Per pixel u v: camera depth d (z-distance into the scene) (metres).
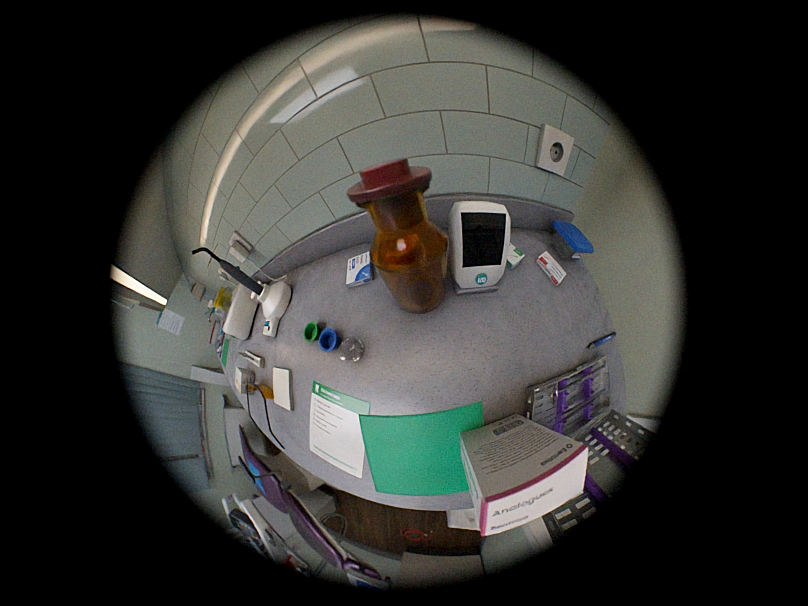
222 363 0.315
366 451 0.105
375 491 0.063
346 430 0.124
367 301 0.207
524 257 0.170
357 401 0.143
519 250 0.178
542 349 0.107
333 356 0.180
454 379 0.132
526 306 0.139
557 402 0.063
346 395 0.149
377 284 0.217
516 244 0.185
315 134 0.070
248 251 0.222
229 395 0.527
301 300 0.255
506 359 0.122
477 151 0.100
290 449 0.104
